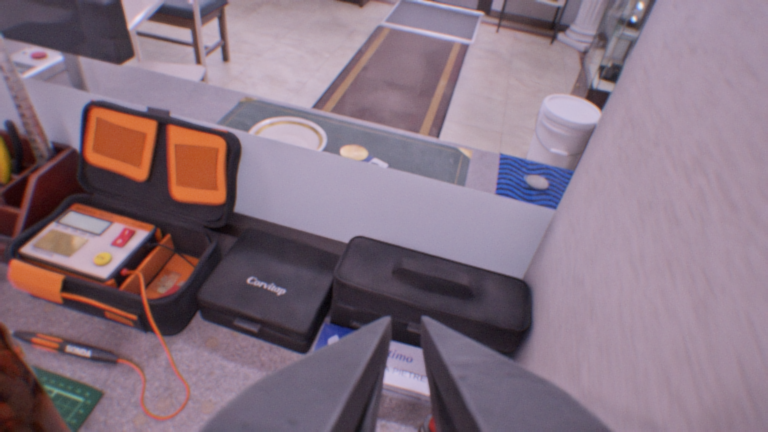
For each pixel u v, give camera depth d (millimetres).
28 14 630
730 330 177
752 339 164
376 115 2877
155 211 567
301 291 522
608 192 352
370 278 489
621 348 264
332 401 79
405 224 571
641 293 257
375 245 528
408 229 575
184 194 559
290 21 3884
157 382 472
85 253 515
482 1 4531
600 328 300
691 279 213
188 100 885
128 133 551
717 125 224
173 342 508
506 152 2739
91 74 918
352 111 2880
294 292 520
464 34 4112
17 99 510
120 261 513
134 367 481
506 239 545
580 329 335
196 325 527
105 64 954
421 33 4019
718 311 187
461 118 2980
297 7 4152
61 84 878
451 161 829
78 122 607
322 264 556
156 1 1461
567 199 463
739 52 221
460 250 575
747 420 157
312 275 541
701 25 268
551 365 378
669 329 220
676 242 234
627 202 310
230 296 506
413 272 487
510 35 4243
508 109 3149
